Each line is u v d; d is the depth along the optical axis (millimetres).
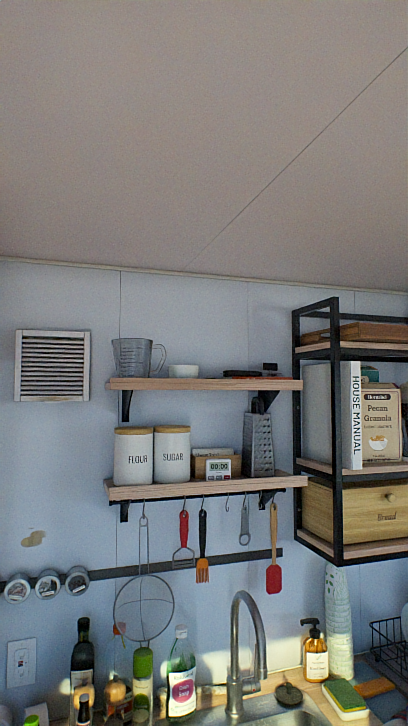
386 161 696
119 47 466
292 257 1199
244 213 902
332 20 432
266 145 652
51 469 1205
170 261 1239
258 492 1318
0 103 558
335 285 1512
